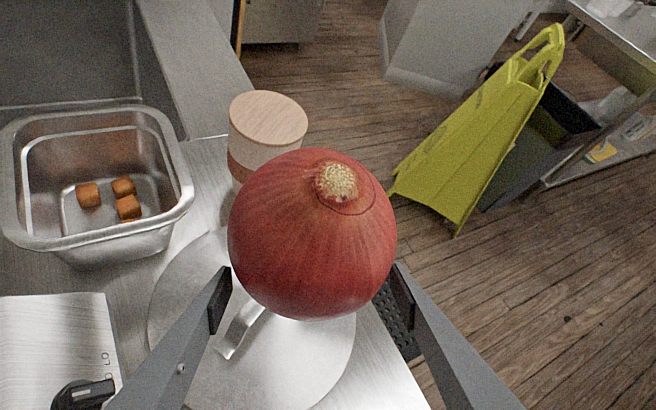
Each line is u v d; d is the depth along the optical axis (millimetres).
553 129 1537
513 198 2008
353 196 117
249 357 374
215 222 473
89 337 300
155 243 396
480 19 2171
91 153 428
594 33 1816
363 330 440
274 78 2198
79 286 382
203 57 670
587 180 2484
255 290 132
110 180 463
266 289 128
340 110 2187
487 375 92
